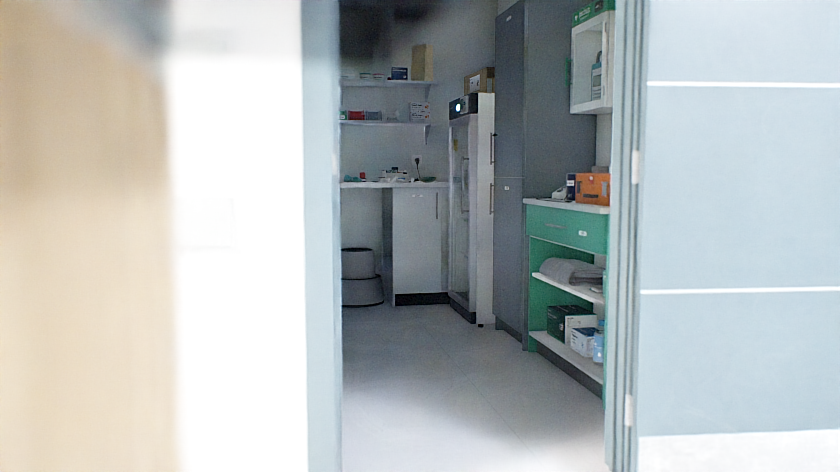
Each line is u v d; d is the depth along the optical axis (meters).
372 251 5.022
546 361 3.521
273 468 1.970
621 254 2.150
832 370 2.134
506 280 3.924
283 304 1.932
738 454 2.128
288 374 1.953
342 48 0.386
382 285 5.091
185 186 1.853
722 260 2.064
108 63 0.236
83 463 0.200
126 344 0.269
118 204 0.264
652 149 2.009
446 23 5.350
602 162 3.655
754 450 2.132
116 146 0.262
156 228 0.314
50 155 0.177
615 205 2.158
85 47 0.216
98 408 0.226
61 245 0.184
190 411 1.910
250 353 1.927
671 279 2.053
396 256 4.859
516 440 2.493
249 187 1.885
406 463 2.298
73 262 0.194
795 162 2.058
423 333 4.124
